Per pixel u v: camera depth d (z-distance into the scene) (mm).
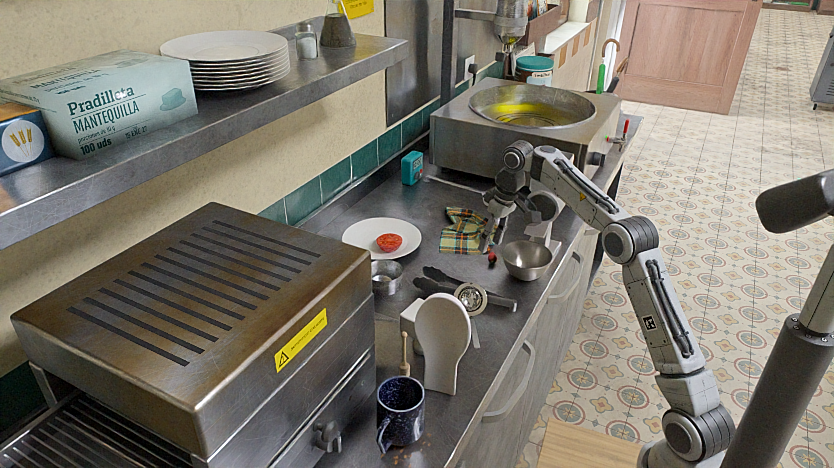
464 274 1421
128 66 815
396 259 1475
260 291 808
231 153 1244
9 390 933
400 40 1295
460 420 1037
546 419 2171
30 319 753
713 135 4620
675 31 4895
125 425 806
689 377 818
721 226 3400
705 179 3935
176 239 922
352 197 1699
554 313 1711
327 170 1582
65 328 738
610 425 2150
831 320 578
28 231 648
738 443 696
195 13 1069
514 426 1592
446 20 1870
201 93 966
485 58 2390
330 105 1521
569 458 1139
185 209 1169
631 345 2521
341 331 880
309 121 1458
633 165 4119
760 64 6437
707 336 2575
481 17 1815
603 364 2421
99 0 903
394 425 950
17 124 696
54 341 724
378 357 1172
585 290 2278
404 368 1111
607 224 887
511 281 1398
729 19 4683
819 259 3110
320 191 1578
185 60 844
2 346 907
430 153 1878
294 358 780
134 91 778
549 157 994
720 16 4701
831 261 557
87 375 721
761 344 2534
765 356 2470
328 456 970
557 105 2043
